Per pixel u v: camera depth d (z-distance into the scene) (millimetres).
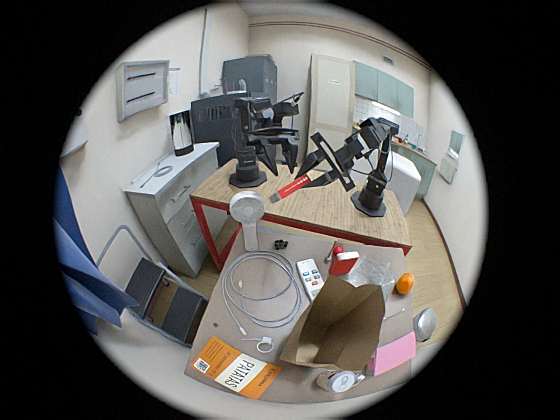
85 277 115
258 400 159
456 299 547
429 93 984
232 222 1740
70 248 68
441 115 936
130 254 765
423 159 1655
